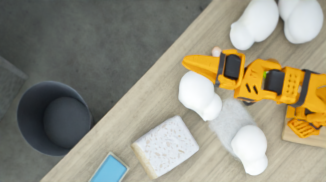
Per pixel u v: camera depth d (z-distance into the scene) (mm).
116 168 738
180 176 809
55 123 1566
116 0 1566
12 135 1538
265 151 785
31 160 1565
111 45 1582
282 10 780
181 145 748
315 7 754
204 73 555
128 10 1582
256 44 812
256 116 833
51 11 1516
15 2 1485
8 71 1317
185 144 751
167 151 743
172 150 745
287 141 859
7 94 1427
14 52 1503
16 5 1487
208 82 727
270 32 759
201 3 1650
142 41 1610
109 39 1578
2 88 1352
